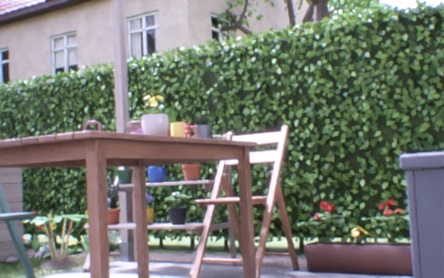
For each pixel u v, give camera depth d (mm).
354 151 3945
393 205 3794
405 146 3760
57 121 5490
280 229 4218
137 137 2100
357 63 3899
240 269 3623
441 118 3621
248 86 4350
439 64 3675
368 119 3904
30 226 5610
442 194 1441
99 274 1912
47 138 1993
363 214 3897
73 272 3851
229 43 4461
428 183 1460
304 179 4102
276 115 4240
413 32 3768
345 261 3270
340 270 3288
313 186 4044
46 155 2075
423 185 1466
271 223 4214
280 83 4214
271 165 4227
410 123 3731
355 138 3946
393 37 3835
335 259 3301
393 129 3813
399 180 3780
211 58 4592
